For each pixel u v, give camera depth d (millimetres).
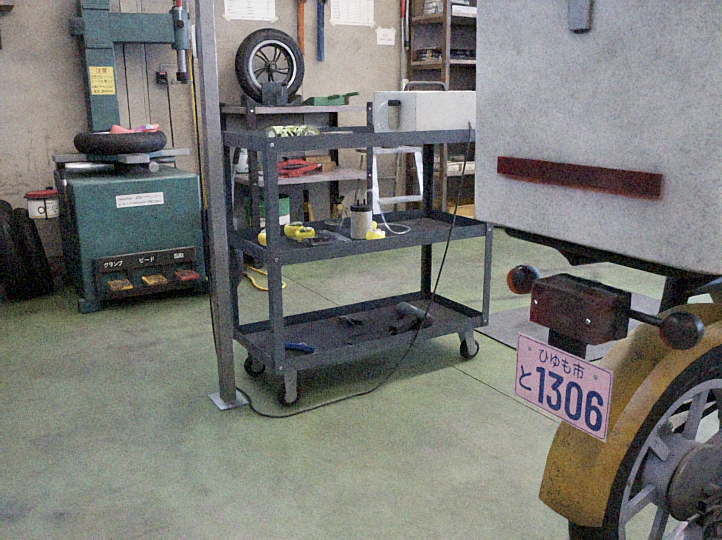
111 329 2650
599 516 946
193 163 3689
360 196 4302
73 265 2998
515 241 4167
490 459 1698
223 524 1446
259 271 3467
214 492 1563
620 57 749
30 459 1702
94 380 2177
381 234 2024
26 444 1776
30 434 1829
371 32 4079
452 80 4461
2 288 3218
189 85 3582
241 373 2230
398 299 2512
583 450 951
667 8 690
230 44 3647
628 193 769
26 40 3135
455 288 3180
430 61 4044
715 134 669
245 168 3689
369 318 2357
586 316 896
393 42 4172
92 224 2778
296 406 1994
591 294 883
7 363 2315
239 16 3635
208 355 2384
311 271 3495
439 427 1864
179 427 1869
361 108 3662
